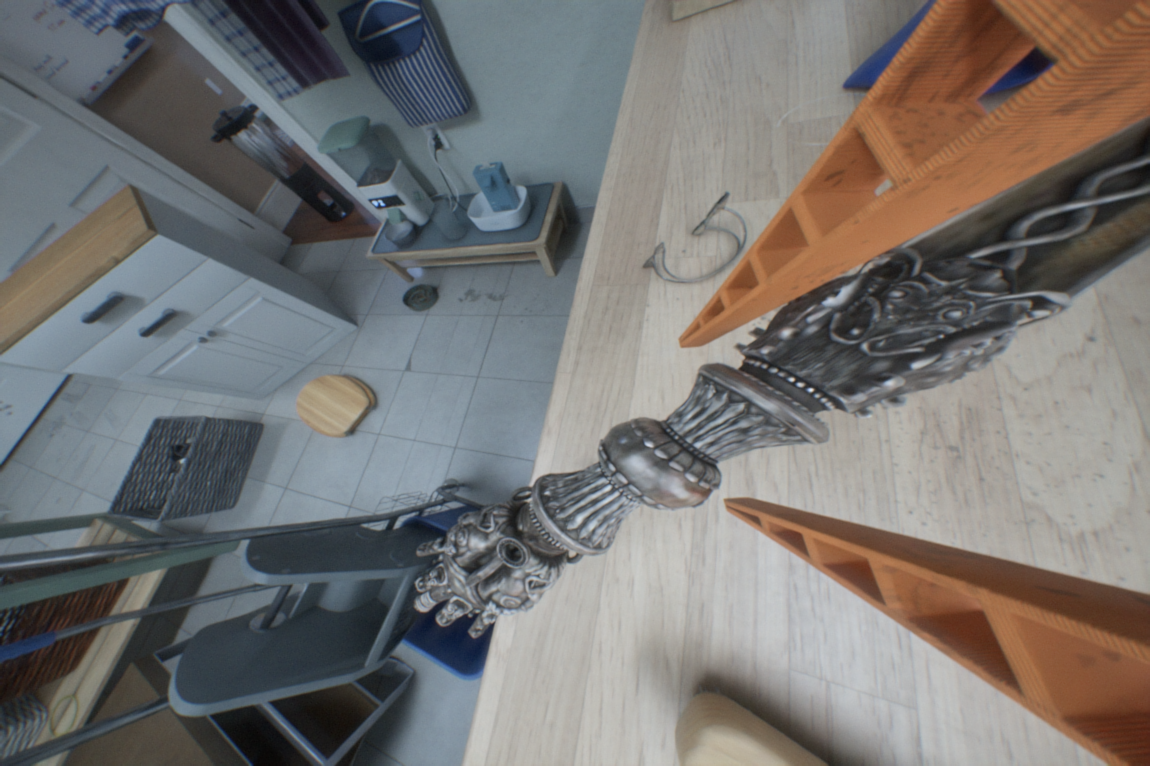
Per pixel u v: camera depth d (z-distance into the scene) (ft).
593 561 0.550
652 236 0.765
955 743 0.373
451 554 0.328
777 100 0.807
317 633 1.852
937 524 0.444
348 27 2.710
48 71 4.425
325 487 4.362
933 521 0.446
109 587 3.692
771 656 0.444
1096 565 0.390
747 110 0.824
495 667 0.535
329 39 2.908
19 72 3.947
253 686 1.460
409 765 2.924
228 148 6.362
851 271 0.602
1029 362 0.479
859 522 0.468
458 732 2.907
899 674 0.404
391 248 4.532
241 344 4.442
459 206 4.429
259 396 5.337
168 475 4.823
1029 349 0.484
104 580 3.287
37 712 3.451
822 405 0.212
